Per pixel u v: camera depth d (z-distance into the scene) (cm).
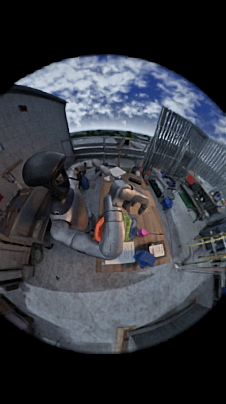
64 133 179.5
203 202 104.8
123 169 101.2
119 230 17.0
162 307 39.0
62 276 79.9
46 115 82.5
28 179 12.1
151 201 67.3
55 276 78.0
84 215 35.1
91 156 313.9
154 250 36.3
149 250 41.0
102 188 77.0
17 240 72.9
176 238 110.5
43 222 111.1
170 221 133.8
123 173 94.0
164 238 46.4
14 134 43.9
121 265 38.4
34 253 94.2
